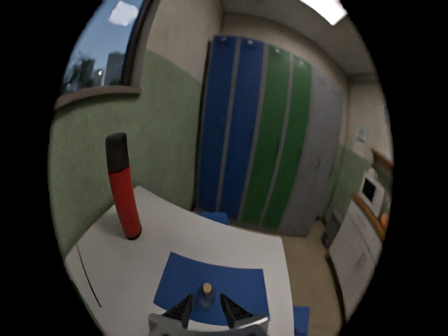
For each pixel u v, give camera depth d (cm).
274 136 105.2
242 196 129.9
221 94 105.8
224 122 112.9
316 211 112.6
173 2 30.4
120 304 8.7
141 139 48.7
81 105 10.7
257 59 88.0
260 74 92.0
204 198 141.9
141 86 39.5
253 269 27.7
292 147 103.1
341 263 49.5
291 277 80.4
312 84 78.4
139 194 44.3
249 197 128.4
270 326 13.0
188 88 85.5
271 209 126.3
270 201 124.0
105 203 28.3
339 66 73.3
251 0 69.6
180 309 7.3
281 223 128.8
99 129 22.3
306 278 73.7
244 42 85.0
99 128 22.2
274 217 128.3
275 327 12.3
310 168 102.7
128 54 29.6
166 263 24.6
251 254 32.6
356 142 76.2
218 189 134.2
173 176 90.0
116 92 25.1
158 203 43.8
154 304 14.4
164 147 71.3
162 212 40.4
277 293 20.6
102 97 20.1
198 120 122.7
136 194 43.6
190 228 37.9
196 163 141.3
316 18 37.9
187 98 88.2
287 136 101.7
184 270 24.7
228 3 84.7
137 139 45.7
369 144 41.8
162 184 75.2
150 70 41.5
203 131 119.9
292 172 109.6
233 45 88.4
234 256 31.6
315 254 97.7
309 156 100.0
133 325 6.8
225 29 116.0
